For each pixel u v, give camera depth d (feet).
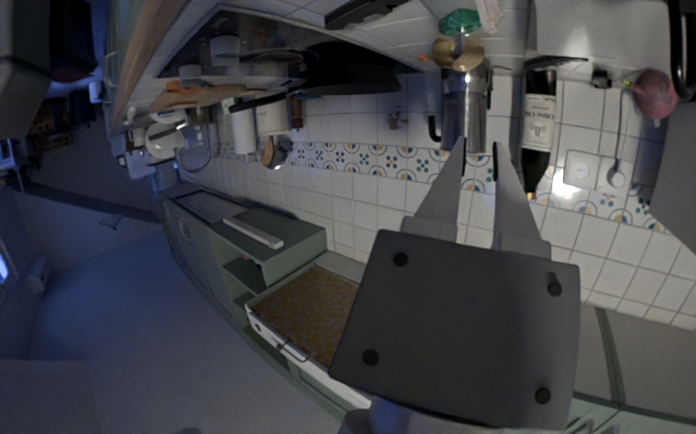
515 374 0.205
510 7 0.501
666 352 0.724
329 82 1.447
